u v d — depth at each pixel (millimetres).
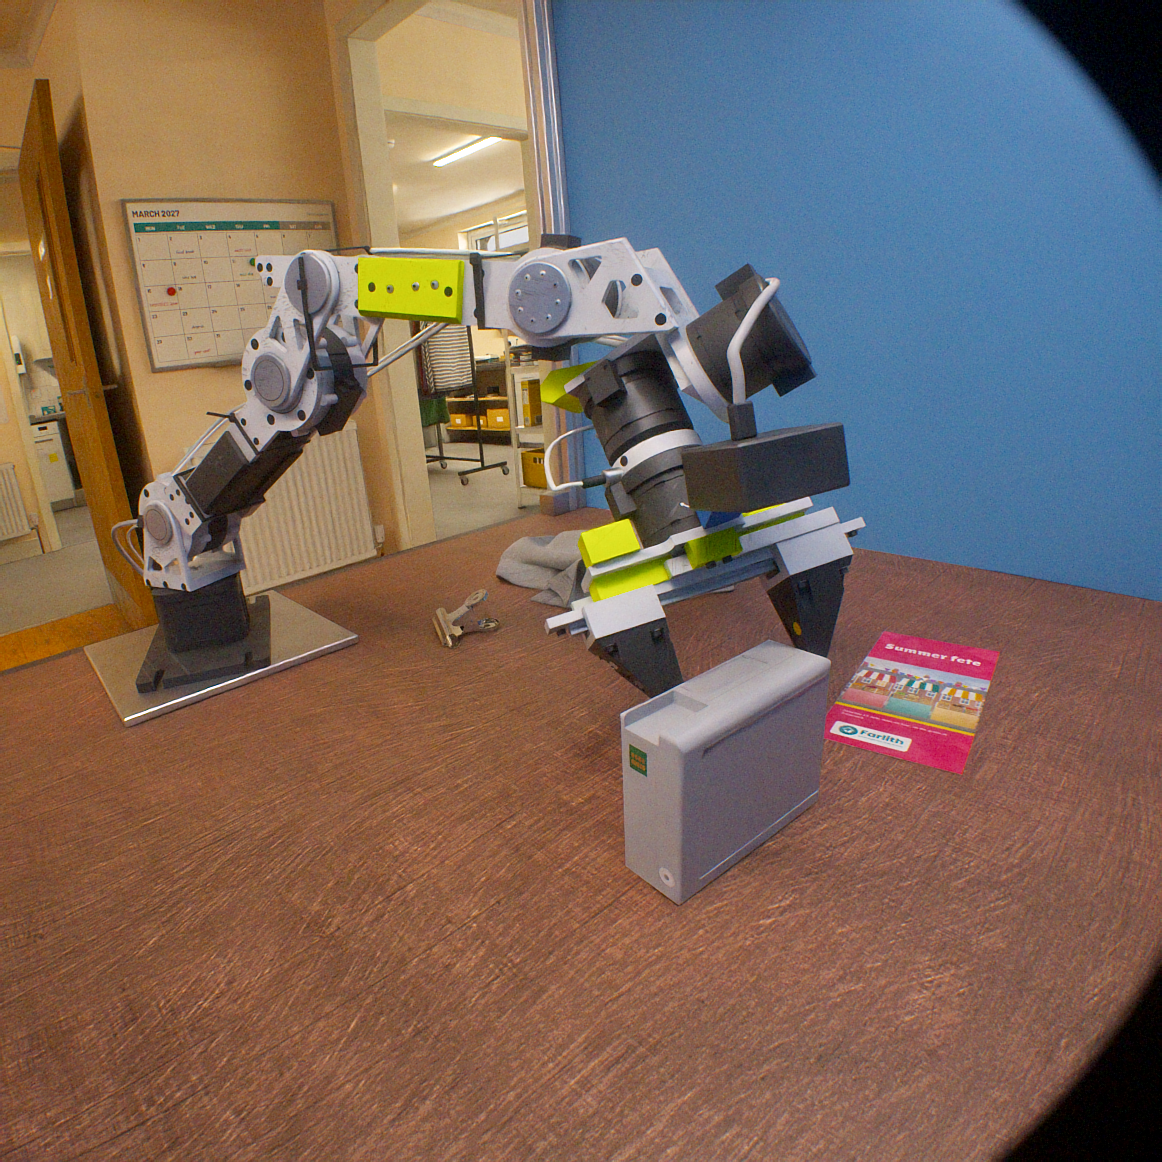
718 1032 273
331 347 532
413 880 383
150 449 2412
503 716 548
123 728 588
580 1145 235
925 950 294
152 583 698
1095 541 637
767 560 403
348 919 359
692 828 334
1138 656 510
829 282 786
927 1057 244
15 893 390
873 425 795
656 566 397
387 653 689
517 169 5865
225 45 2278
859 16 658
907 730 464
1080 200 560
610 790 444
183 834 440
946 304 692
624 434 411
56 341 2637
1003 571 719
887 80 662
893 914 318
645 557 390
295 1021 299
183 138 2265
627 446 419
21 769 532
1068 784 383
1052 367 628
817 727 386
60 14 2077
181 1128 249
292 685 640
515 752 497
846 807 399
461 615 706
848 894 335
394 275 449
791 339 356
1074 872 317
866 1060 249
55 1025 297
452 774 479
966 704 484
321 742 537
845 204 743
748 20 755
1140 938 265
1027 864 331
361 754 515
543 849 397
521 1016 293
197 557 759
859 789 413
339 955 335
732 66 791
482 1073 268
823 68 710
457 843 410
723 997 289
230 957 338
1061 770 397
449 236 7895
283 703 607
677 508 390
